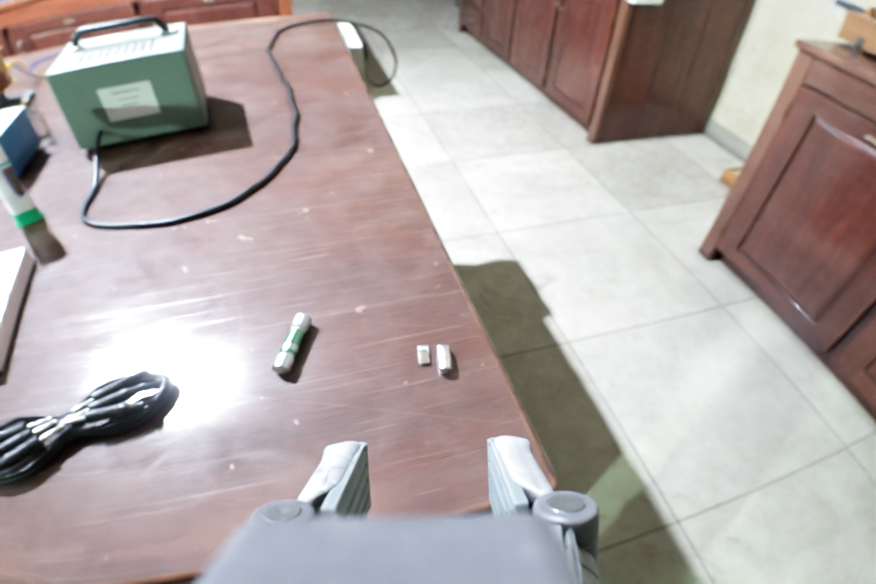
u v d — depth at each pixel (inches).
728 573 37.70
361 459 5.58
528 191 82.47
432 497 10.92
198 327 14.64
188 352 13.90
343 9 179.15
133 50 21.42
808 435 47.72
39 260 16.87
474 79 122.11
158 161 22.40
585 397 51.74
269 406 12.63
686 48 84.80
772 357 55.87
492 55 137.36
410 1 190.13
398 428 12.24
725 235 64.32
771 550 38.92
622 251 70.65
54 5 69.07
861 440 46.86
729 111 93.81
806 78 47.73
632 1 73.87
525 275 66.34
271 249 17.52
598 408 50.72
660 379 53.56
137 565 9.41
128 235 18.05
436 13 174.78
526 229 74.30
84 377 13.06
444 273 16.70
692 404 51.04
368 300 15.65
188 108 23.47
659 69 86.86
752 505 42.29
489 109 107.97
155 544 9.80
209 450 11.61
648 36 81.07
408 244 17.87
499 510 5.03
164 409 12.43
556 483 11.33
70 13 70.98
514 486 4.60
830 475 44.08
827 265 49.84
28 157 22.19
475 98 112.63
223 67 32.44
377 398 12.90
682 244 72.21
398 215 19.25
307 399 12.83
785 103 51.07
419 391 13.09
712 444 47.35
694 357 55.93
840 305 49.05
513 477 4.77
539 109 108.60
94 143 22.72
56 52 37.62
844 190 46.08
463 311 15.35
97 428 11.44
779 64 79.71
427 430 12.21
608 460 46.24
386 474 11.32
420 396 12.97
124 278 16.23
